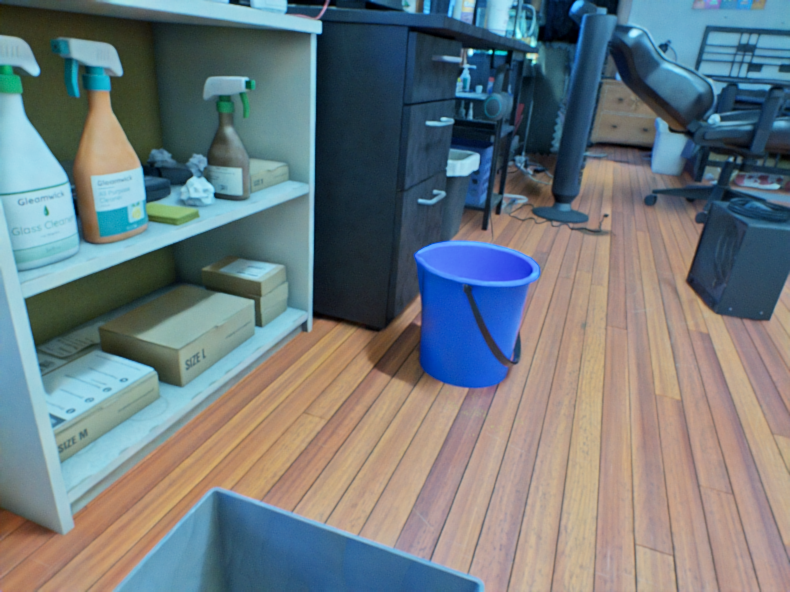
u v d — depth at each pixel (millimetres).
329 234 1379
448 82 1418
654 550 846
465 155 2262
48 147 1080
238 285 1263
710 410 1224
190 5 789
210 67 1236
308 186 1253
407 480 945
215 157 1035
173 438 1003
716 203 1826
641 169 4371
